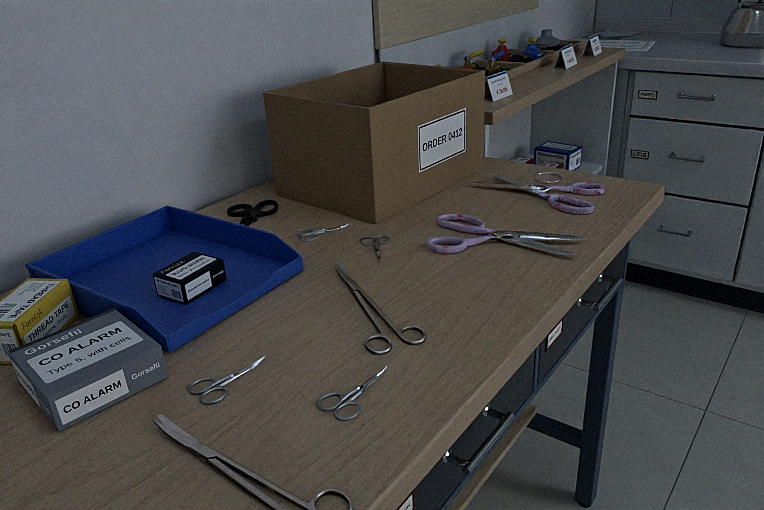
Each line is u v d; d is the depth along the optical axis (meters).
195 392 0.702
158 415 0.657
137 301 0.887
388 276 0.926
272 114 1.167
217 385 0.716
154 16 1.065
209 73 1.179
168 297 0.885
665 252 2.287
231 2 1.183
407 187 1.136
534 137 2.356
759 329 2.142
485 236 0.999
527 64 1.790
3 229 0.947
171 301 0.882
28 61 0.922
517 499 1.556
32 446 0.643
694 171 2.121
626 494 1.552
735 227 2.113
